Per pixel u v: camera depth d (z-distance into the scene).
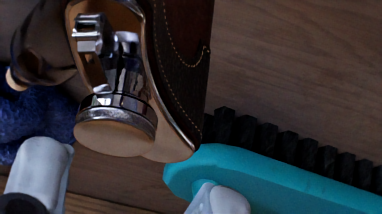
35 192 0.156
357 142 0.461
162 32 0.215
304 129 0.453
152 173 0.532
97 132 0.208
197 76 0.251
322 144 0.468
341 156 0.475
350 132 0.451
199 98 0.250
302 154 0.460
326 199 0.443
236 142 0.472
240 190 0.444
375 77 0.395
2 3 0.371
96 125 0.204
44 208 0.153
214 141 0.463
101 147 0.216
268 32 0.371
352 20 0.354
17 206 0.150
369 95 0.411
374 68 0.388
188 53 0.248
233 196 0.179
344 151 0.473
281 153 0.453
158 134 0.238
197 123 0.246
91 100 0.206
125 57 0.201
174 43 0.231
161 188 0.554
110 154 0.219
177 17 0.238
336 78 0.400
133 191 0.565
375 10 0.345
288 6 0.351
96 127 0.205
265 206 0.461
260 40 0.378
